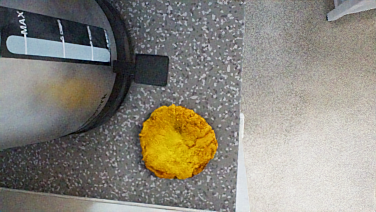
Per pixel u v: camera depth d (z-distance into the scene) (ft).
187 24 0.960
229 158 0.990
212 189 1.018
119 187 1.096
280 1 3.554
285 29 3.586
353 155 3.609
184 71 0.983
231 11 0.925
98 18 0.811
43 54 0.584
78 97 0.744
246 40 3.703
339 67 3.509
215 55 0.954
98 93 0.824
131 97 1.037
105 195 1.113
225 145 0.987
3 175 1.206
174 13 0.964
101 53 0.786
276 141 3.793
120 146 1.072
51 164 1.147
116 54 0.886
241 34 0.928
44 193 1.166
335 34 3.469
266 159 3.852
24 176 1.183
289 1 3.531
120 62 0.859
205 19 0.945
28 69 0.557
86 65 0.731
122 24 0.965
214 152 0.964
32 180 1.177
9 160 1.189
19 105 0.571
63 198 1.145
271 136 3.798
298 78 3.631
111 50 0.851
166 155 0.997
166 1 0.964
